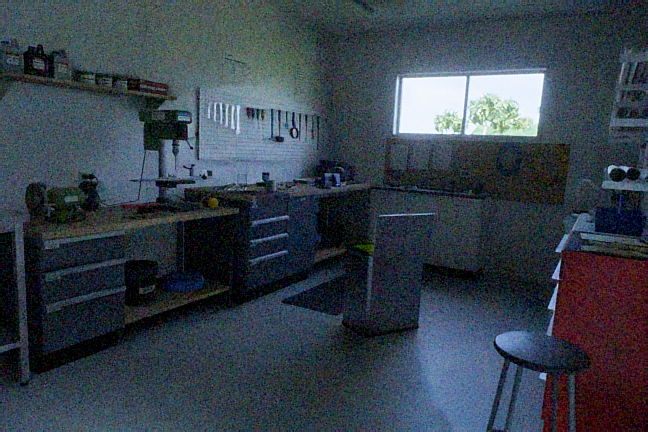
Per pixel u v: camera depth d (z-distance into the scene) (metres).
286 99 5.120
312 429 2.179
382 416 2.315
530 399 2.551
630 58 1.829
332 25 5.402
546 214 4.832
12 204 2.861
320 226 6.072
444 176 5.325
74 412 2.218
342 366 2.827
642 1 4.089
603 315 2.040
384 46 5.549
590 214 3.498
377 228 3.109
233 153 4.462
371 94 5.695
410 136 5.491
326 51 5.699
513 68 4.850
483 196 4.740
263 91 4.771
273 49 4.828
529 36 4.748
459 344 3.245
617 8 4.307
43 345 2.484
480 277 5.073
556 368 1.542
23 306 2.373
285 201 4.076
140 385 2.492
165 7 3.640
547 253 4.864
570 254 2.083
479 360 3.007
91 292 2.696
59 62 2.846
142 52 3.512
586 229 2.758
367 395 2.507
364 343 3.181
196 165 4.109
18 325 2.373
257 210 3.758
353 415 2.311
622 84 2.555
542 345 1.722
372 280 3.220
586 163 4.602
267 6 4.668
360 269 3.284
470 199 4.786
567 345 1.731
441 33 5.194
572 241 2.321
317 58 5.548
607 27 4.403
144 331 3.195
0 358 2.711
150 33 3.552
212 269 3.938
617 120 1.872
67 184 3.140
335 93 5.946
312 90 5.538
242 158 4.581
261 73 4.711
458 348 3.177
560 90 4.654
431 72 5.290
